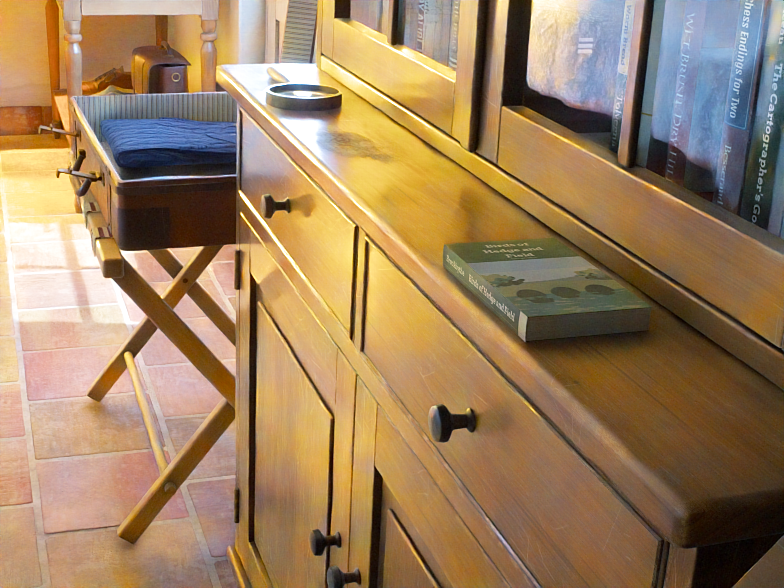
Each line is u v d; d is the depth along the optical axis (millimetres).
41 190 3893
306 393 1323
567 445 705
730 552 589
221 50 3783
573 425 645
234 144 2156
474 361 840
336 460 1208
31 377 2569
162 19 4497
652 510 571
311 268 1249
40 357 2668
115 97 2294
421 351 943
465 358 856
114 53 4596
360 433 1120
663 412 641
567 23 1131
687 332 751
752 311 695
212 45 3620
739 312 707
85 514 2066
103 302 2999
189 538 2014
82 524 2036
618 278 840
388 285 1011
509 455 793
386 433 1045
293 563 1444
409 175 1072
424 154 1147
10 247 3358
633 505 592
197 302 2484
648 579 629
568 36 1136
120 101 2300
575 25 1134
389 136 1210
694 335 746
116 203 1758
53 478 2175
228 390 1908
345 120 1270
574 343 725
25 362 2639
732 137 811
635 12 800
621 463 598
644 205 802
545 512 745
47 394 2497
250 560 1685
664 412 641
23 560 1926
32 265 3226
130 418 2414
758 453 601
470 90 1049
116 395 2513
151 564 1936
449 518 910
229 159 2129
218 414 1947
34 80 4537
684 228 757
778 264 668
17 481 2158
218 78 1531
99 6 3464
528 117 972
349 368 1140
